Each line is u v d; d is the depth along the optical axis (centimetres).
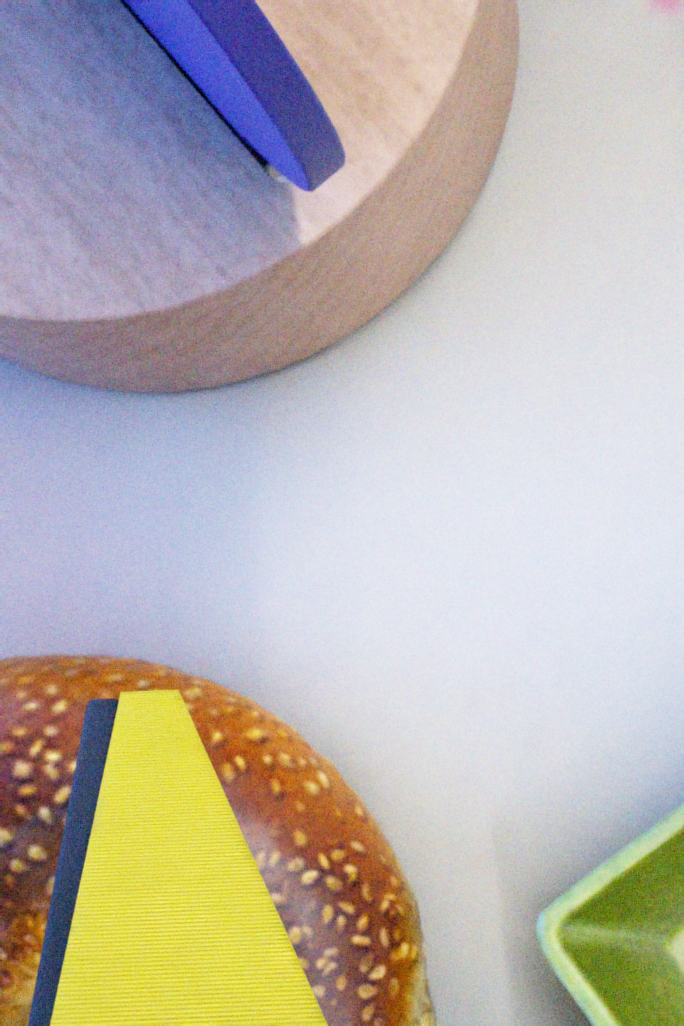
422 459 33.1
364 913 30.0
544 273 33.3
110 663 31.5
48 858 30.1
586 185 33.4
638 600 32.4
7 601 33.7
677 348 32.8
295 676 32.9
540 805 32.1
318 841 30.1
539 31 33.9
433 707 32.6
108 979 11.0
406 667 32.7
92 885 11.8
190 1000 10.8
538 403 33.0
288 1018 10.6
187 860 12.1
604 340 33.0
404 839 32.4
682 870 30.4
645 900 30.5
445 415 33.2
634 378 32.9
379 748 32.6
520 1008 31.8
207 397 33.8
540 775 32.2
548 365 33.1
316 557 33.2
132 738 13.5
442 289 33.5
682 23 33.6
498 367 33.2
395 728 32.6
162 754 13.3
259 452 33.5
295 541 33.2
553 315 33.2
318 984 29.7
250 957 11.1
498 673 32.5
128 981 10.9
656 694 32.1
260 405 33.6
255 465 33.5
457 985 31.9
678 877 30.5
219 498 33.5
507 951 31.9
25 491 34.0
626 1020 29.7
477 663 32.6
